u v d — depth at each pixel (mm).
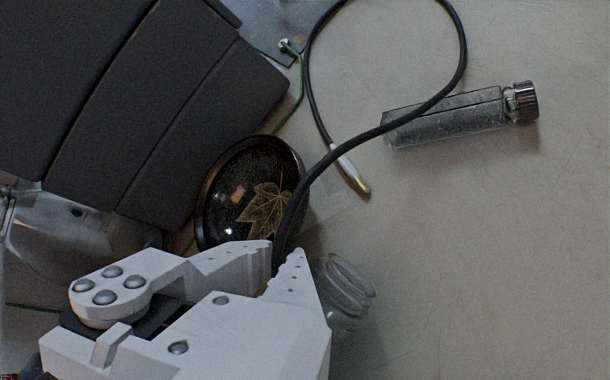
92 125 204
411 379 164
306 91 275
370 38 262
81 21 165
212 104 250
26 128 176
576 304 133
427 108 183
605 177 141
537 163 165
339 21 290
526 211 161
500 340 147
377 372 175
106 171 228
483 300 159
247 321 76
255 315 79
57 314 253
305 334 75
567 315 133
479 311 158
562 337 131
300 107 278
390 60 244
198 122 251
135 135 227
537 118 164
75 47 171
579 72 163
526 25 191
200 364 61
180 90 229
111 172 231
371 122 235
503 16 202
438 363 160
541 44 181
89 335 69
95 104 198
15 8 137
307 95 273
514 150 174
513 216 164
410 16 247
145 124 227
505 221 166
